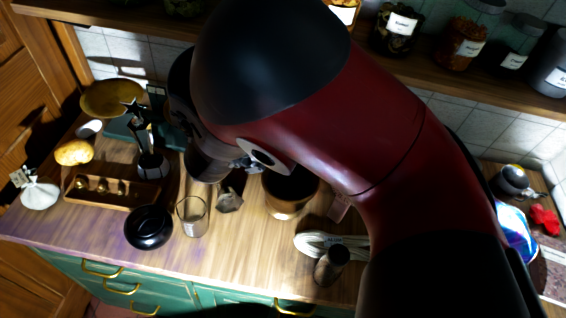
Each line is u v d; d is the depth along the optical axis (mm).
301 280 772
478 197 165
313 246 805
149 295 1067
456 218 152
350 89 173
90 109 846
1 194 845
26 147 905
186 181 896
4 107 799
